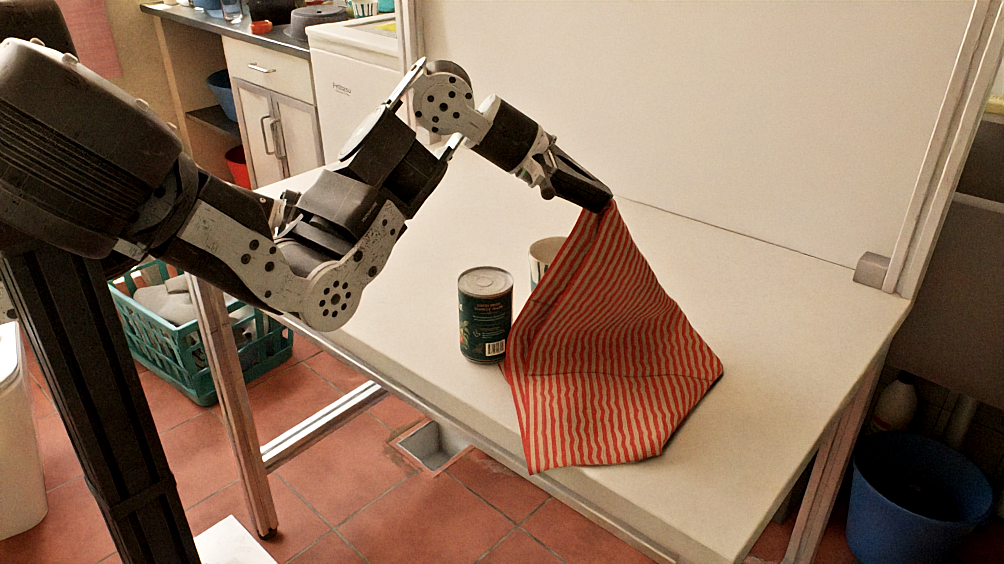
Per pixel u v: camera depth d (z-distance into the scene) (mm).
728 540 631
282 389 2049
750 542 645
